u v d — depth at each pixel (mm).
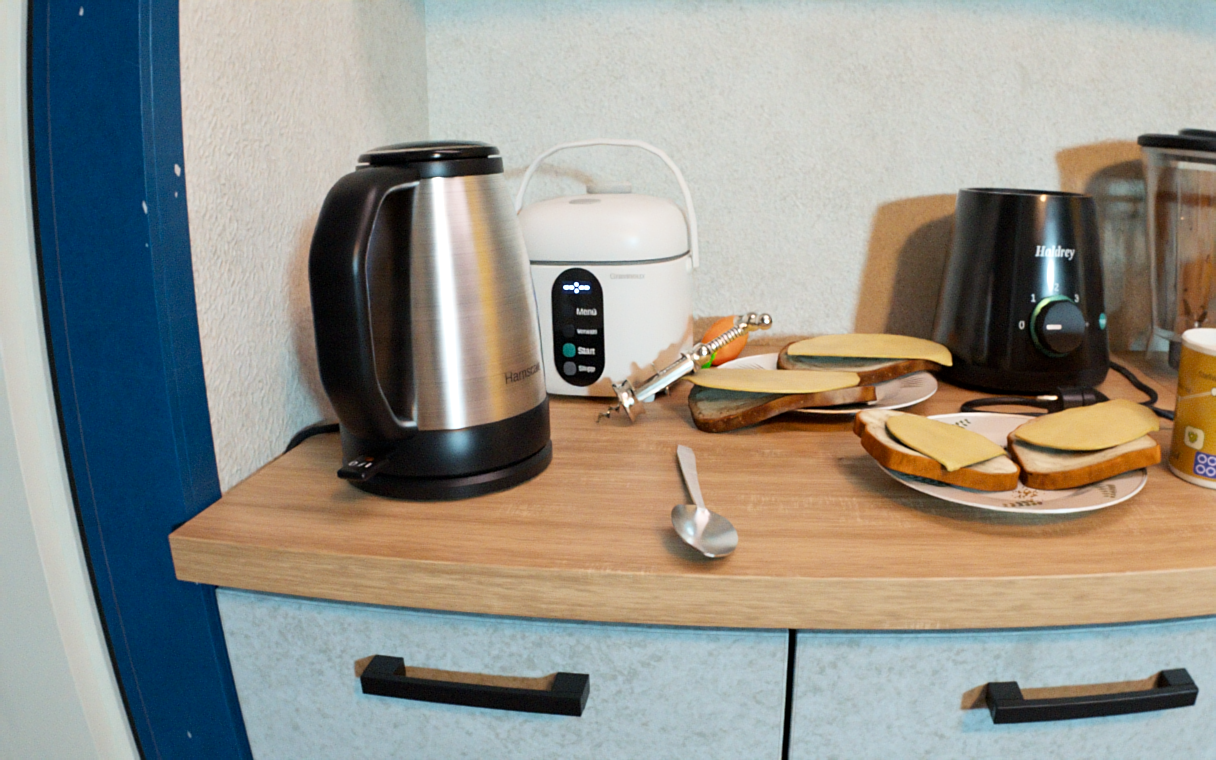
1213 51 865
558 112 1005
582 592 497
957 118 939
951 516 542
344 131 812
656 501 588
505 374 598
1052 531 509
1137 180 919
